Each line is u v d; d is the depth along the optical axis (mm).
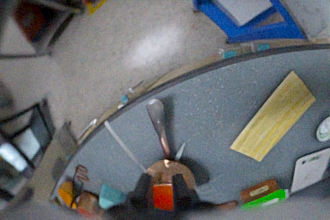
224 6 492
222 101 295
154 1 434
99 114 806
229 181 478
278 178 557
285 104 336
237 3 494
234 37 636
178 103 265
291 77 288
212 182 456
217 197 520
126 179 335
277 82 300
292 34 246
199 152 363
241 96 300
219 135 349
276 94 310
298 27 206
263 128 364
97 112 783
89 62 452
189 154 357
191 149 349
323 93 354
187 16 647
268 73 281
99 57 502
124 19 410
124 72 725
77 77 432
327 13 176
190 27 715
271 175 528
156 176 276
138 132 270
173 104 263
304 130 426
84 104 652
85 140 210
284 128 384
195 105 281
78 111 637
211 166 408
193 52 851
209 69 242
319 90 344
